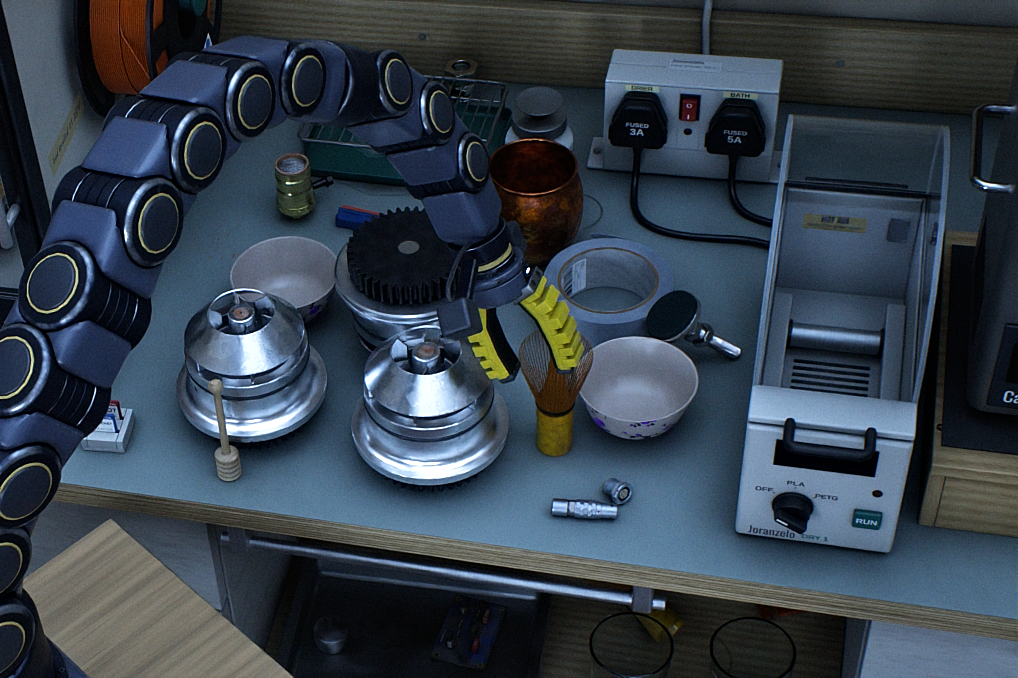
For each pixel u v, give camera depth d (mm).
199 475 1646
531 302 1444
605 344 1621
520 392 1662
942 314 1555
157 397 1717
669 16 1851
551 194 1694
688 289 1720
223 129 1173
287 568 1985
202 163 1160
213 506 1624
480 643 1893
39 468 1138
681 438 1601
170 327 1778
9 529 1154
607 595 1578
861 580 1478
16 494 1136
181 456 1664
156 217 1136
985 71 1790
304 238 1762
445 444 1556
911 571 1477
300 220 1856
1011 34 1762
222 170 1925
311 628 1938
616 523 1548
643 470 1583
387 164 1893
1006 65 1779
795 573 1491
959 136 1811
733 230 1764
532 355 1690
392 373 1546
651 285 1692
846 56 1822
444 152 1367
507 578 1603
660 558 1518
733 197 1781
